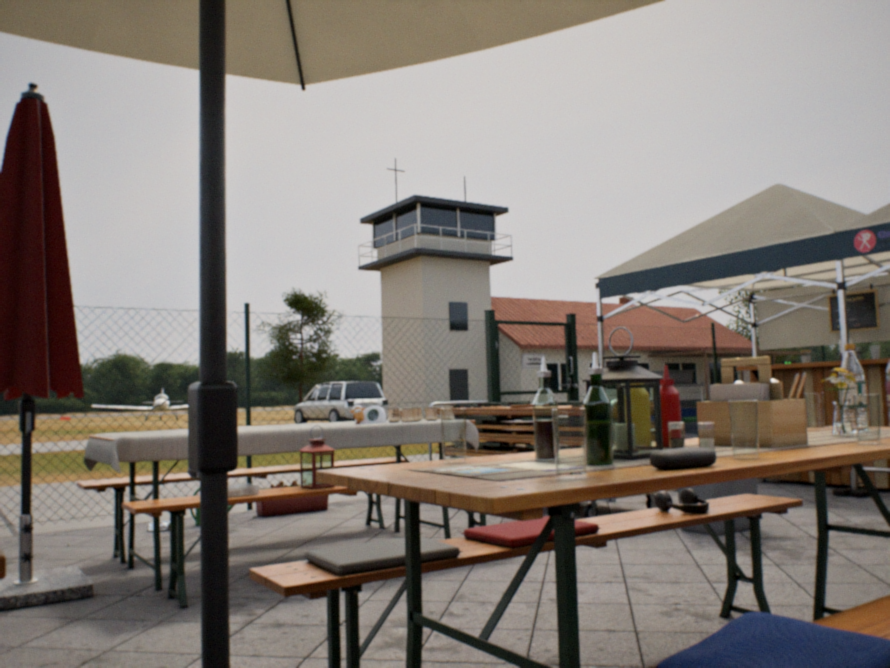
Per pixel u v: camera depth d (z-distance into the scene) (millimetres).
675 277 8066
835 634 1260
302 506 6478
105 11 2429
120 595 3844
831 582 3675
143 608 3587
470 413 6838
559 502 1361
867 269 9294
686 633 2990
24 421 3903
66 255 4033
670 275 8121
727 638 1305
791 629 1300
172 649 2975
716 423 2221
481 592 3712
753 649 1254
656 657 2732
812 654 1207
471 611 3391
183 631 3208
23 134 3993
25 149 3985
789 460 1749
